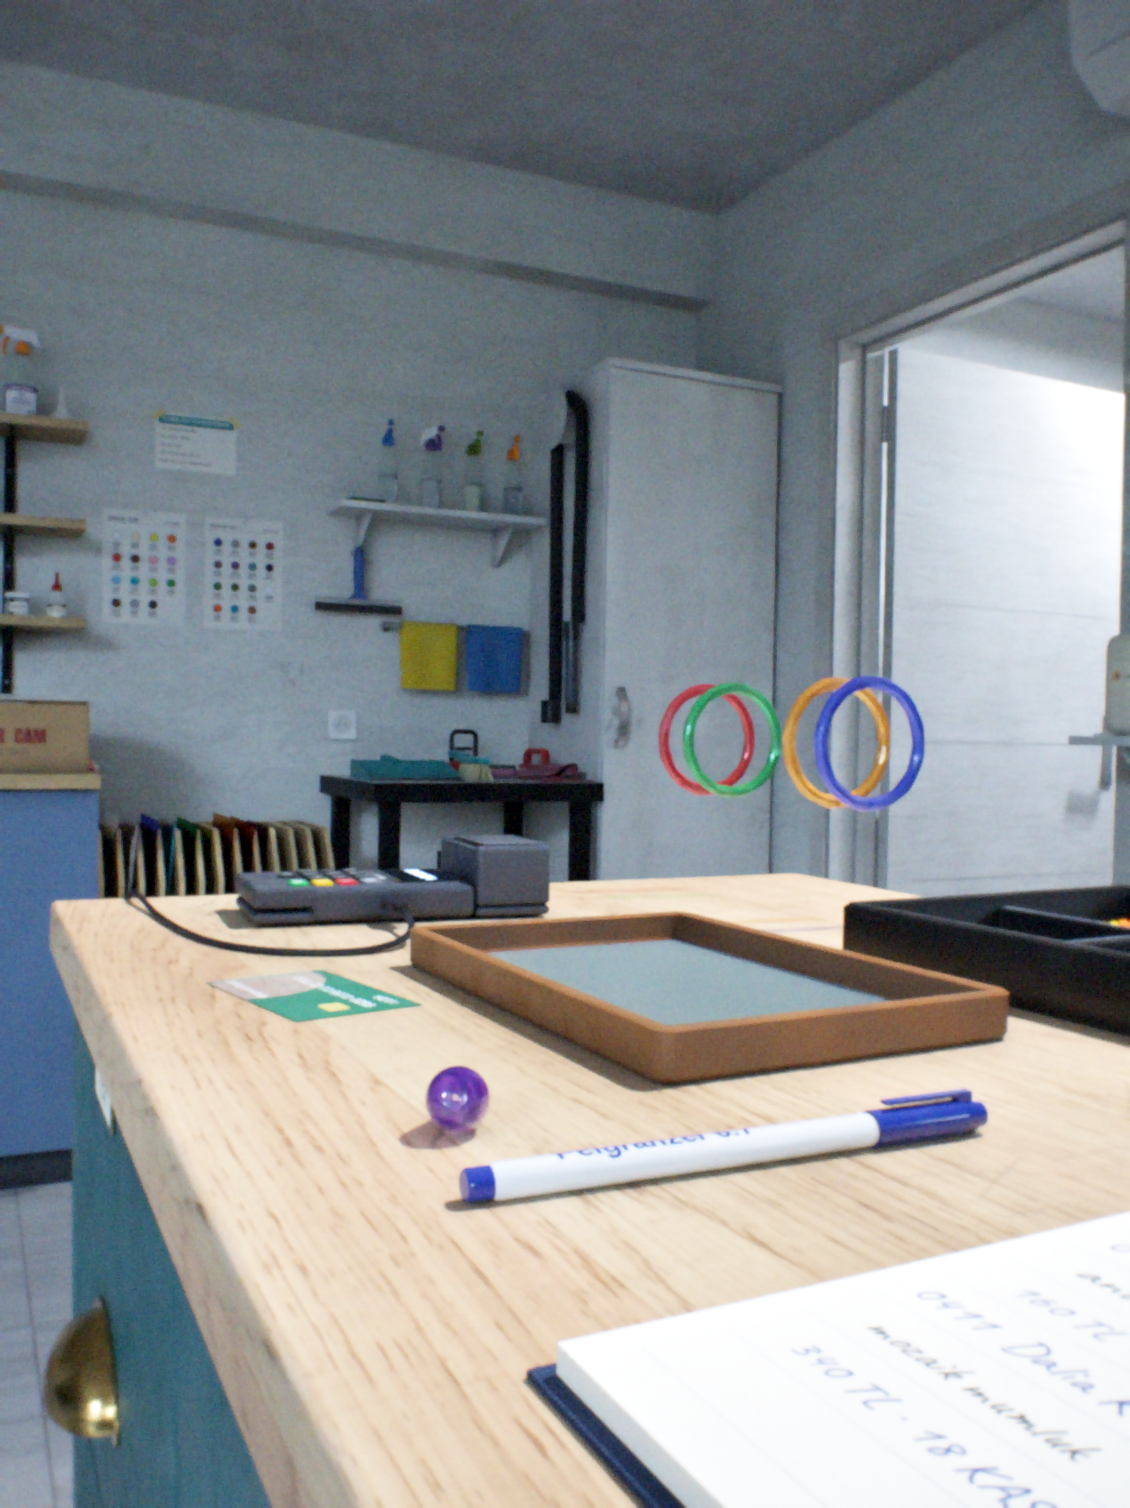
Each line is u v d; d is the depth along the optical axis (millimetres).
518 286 3750
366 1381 208
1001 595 3576
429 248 3513
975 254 2883
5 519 2993
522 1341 223
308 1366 212
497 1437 192
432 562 3656
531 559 3784
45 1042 2671
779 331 3604
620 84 3117
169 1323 405
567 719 3551
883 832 3420
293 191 3342
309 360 3488
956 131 2956
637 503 3382
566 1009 439
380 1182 300
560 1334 226
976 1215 285
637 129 3352
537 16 2820
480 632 3636
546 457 3693
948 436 3470
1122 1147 334
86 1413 538
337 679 3545
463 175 3546
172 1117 347
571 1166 295
